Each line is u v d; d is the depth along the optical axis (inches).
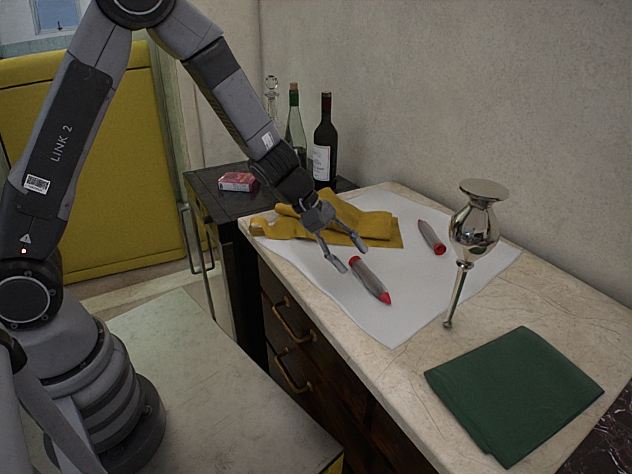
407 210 34.08
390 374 17.88
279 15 54.84
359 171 47.35
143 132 71.20
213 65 15.40
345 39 42.26
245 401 24.68
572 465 12.98
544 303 22.28
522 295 23.07
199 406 24.19
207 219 39.49
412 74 34.65
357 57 41.30
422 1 30.73
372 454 21.91
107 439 18.26
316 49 48.39
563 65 21.92
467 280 24.56
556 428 14.50
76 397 16.39
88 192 71.72
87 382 16.69
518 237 29.06
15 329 14.25
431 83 32.90
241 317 44.00
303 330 27.20
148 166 74.81
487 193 15.48
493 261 26.56
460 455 13.99
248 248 39.84
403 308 22.19
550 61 22.64
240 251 39.47
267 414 23.81
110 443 18.40
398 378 17.65
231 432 22.56
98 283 79.66
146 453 20.13
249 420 23.37
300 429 22.85
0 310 13.43
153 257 84.89
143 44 64.01
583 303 22.11
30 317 14.36
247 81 16.82
